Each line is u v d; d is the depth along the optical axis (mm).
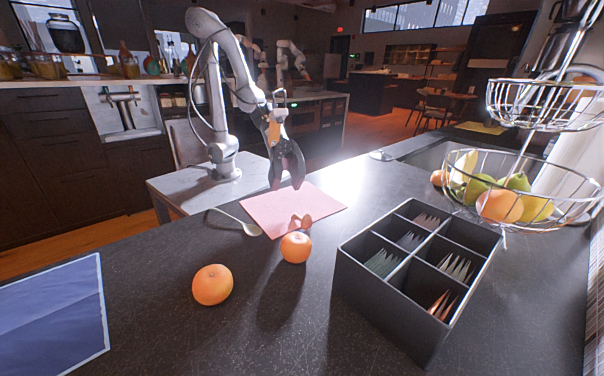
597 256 456
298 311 364
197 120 2060
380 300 318
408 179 801
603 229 502
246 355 308
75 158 1625
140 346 314
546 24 2066
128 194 1924
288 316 357
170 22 7577
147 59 1854
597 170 538
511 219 459
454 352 318
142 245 484
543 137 1163
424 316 271
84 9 6252
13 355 300
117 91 1826
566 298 398
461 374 295
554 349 325
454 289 319
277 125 575
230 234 522
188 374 288
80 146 1619
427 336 276
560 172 580
